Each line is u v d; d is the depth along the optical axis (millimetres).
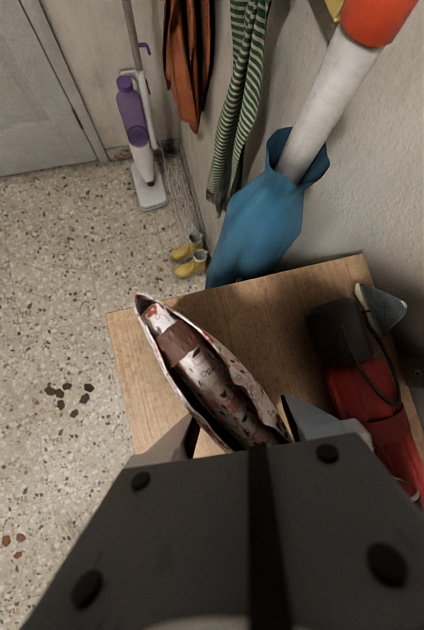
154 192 1253
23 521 998
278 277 225
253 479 59
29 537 991
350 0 101
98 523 61
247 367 210
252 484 57
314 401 212
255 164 464
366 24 101
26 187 1216
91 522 62
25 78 853
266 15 223
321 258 333
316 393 213
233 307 216
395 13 96
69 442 1066
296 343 218
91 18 741
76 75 880
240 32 290
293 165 186
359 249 262
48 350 1114
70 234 1206
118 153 1251
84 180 1257
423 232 191
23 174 1224
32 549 986
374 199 227
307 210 337
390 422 164
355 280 234
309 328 200
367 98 207
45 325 1129
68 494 1034
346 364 177
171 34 485
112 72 903
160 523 57
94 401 1104
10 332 1106
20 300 1132
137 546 52
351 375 175
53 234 1196
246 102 304
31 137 1057
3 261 1149
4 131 1000
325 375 205
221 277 407
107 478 1062
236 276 370
